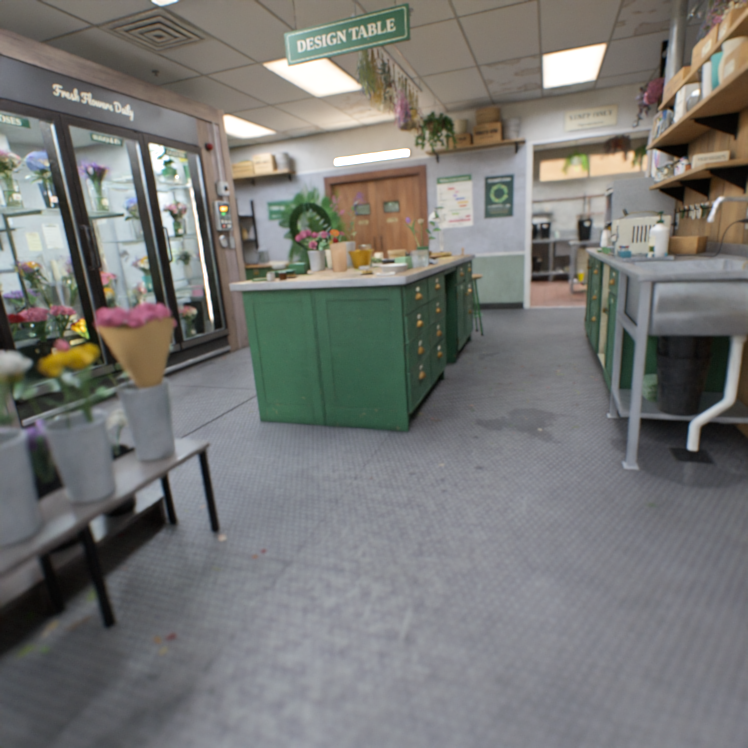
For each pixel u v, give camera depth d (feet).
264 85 16.322
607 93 19.346
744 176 8.133
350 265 13.543
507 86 18.341
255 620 4.716
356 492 7.010
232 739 3.579
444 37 13.446
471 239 22.652
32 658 4.448
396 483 7.188
